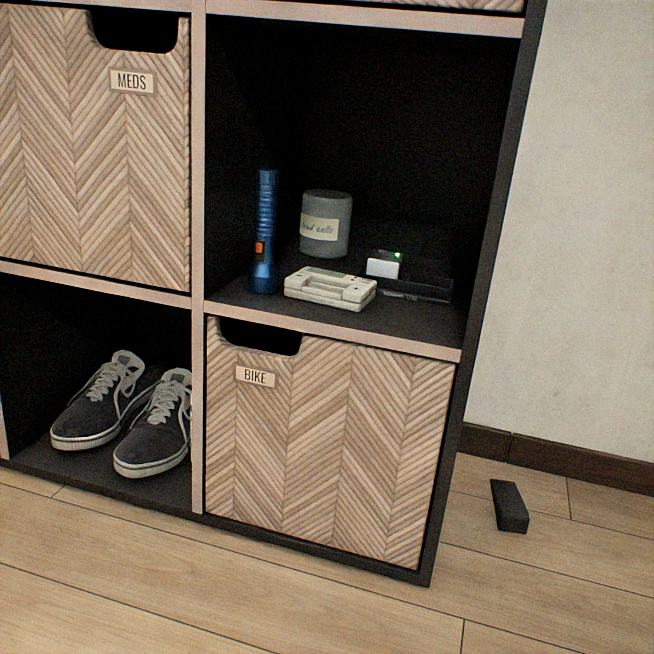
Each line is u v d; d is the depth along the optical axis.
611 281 0.920
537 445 1.037
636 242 0.891
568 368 0.987
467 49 0.810
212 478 0.814
